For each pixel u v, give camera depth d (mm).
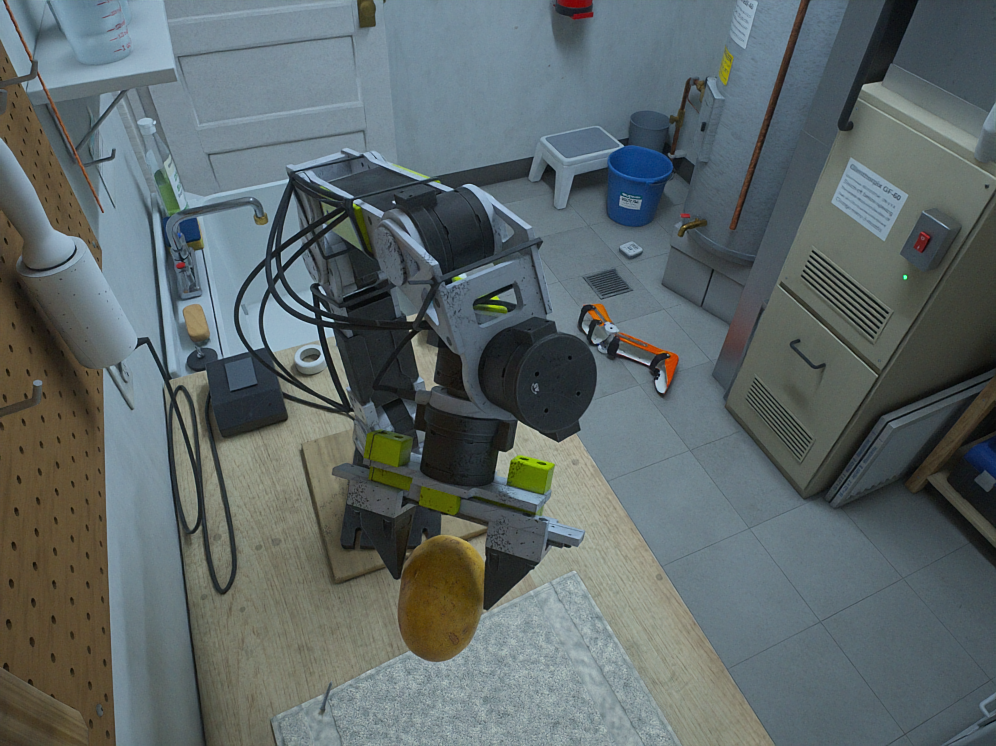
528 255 425
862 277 1530
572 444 969
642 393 2242
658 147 3142
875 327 1532
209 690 722
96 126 857
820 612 1713
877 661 1624
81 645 424
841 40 1461
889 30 1379
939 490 1878
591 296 2591
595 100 3067
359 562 821
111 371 764
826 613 1711
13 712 200
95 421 592
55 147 805
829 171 1533
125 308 947
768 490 1977
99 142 1084
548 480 484
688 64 2956
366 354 692
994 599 1737
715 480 2000
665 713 714
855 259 1535
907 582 1772
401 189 501
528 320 401
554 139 3003
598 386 2261
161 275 1235
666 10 2885
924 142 1293
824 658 1629
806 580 1776
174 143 2292
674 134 3063
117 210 1089
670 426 2144
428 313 426
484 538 860
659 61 3056
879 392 1611
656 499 1951
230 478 918
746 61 1888
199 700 728
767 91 1876
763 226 2150
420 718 704
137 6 935
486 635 768
